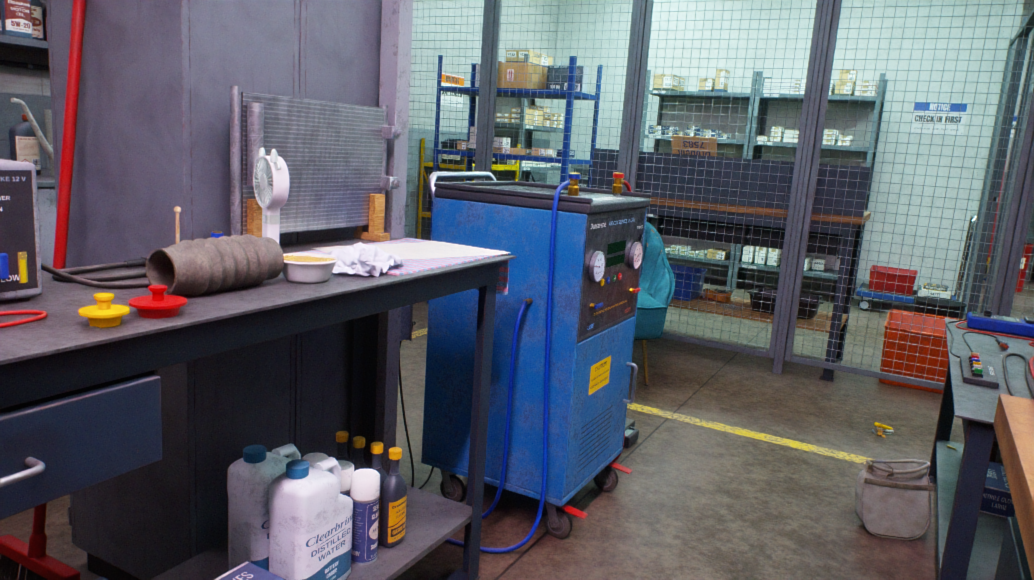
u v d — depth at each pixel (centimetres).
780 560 220.9
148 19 152.4
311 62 179.7
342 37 187.5
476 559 199.2
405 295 152.5
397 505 174.8
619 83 744.9
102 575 189.9
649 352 441.3
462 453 231.1
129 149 160.8
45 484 91.1
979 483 171.3
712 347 463.0
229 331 114.0
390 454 173.7
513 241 212.4
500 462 224.7
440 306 227.6
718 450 300.7
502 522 231.8
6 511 87.5
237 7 158.9
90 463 95.9
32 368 88.9
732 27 686.4
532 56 639.3
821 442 317.1
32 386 89.2
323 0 180.1
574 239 203.2
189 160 154.1
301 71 177.2
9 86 325.3
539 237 208.2
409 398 335.9
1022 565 71.3
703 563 216.4
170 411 166.1
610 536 227.9
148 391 101.8
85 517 188.3
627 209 225.9
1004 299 358.5
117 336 94.7
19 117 330.7
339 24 186.0
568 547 220.0
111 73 160.3
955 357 222.0
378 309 145.4
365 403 212.3
